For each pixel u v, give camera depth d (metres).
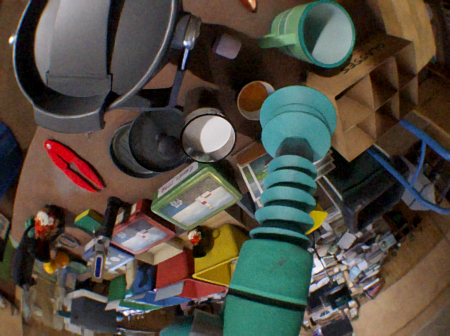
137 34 0.059
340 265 2.350
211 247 0.871
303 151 0.054
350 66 0.246
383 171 0.724
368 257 2.273
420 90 1.226
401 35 0.281
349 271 2.434
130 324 2.335
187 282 1.134
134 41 0.061
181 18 0.055
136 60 0.066
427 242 2.110
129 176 0.337
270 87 0.266
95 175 0.326
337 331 2.050
